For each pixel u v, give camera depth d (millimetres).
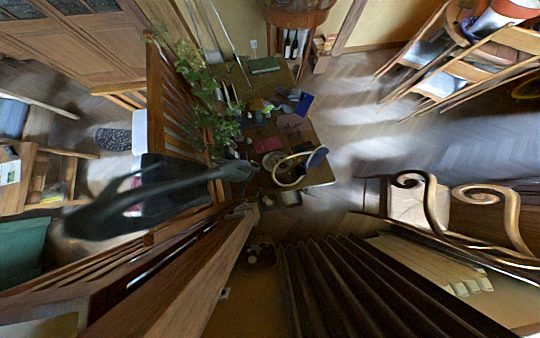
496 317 506
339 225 1225
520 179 1228
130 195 86
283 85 725
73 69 1276
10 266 926
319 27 1487
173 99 725
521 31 679
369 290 592
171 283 279
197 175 155
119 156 1398
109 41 1106
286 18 1004
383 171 1376
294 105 688
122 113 1550
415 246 902
